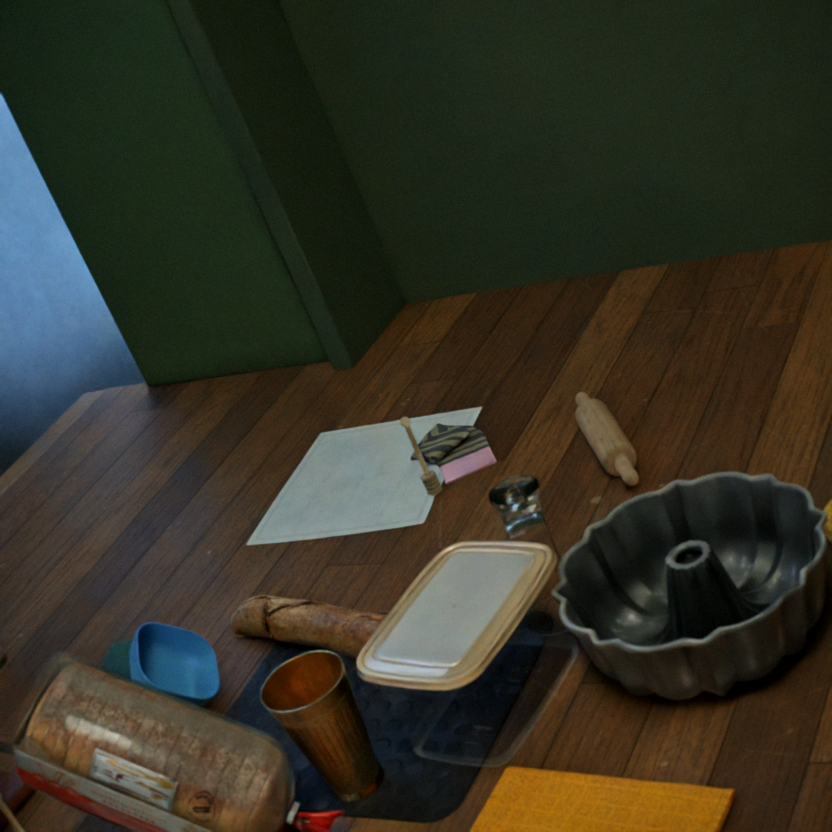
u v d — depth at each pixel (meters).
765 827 1.079
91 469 2.224
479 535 1.623
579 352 1.925
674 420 1.676
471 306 2.201
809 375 1.643
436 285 2.267
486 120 2.053
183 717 1.236
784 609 1.179
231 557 1.801
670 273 2.031
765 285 1.885
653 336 1.882
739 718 1.200
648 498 1.382
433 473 1.732
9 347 2.502
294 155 2.083
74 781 1.226
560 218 2.097
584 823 1.143
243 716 1.484
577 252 2.119
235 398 2.245
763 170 1.911
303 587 1.671
